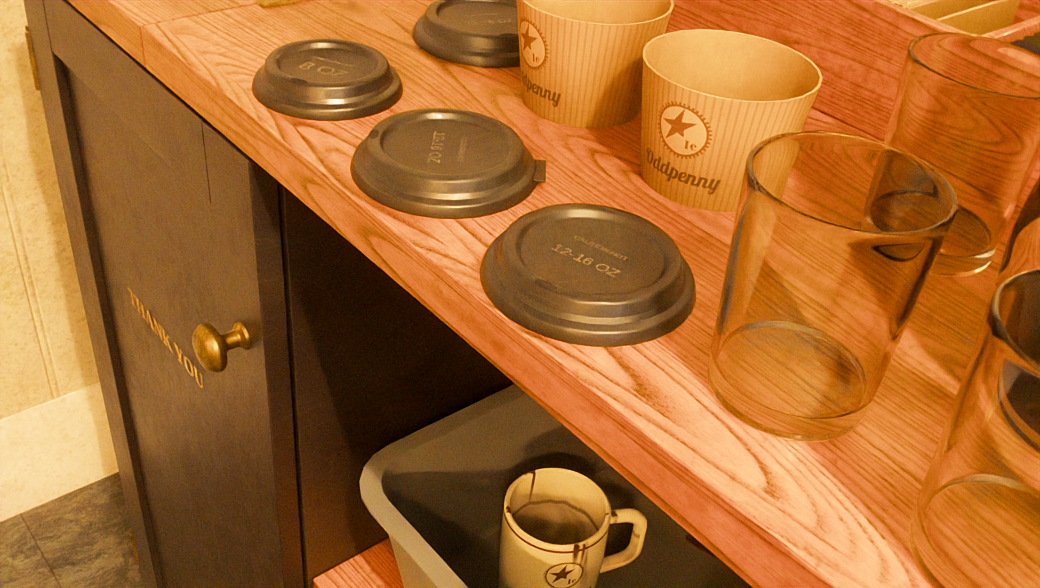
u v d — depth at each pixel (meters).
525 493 0.805
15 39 1.159
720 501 0.357
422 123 0.540
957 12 0.602
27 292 1.335
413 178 0.487
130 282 0.898
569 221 0.470
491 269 0.443
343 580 0.825
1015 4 0.605
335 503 0.795
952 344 0.436
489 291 0.437
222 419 0.818
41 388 1.420
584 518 0.817
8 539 1.446
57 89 0.852
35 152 1.244
